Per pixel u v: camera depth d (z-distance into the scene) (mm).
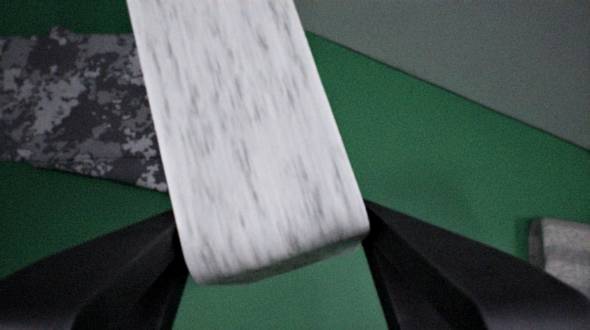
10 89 529
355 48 557
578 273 445
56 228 485
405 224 114
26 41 551
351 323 463
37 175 503
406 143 526
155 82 128
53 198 495
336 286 474
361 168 515
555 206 507
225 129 122
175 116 124
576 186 515
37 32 559
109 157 497
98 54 546
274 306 466
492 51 453
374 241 127
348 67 555
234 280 139
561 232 460
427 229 110
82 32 560
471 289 77
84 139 508
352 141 525
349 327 462
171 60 129
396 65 550
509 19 407
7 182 500
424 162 519
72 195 497
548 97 478
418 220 117
